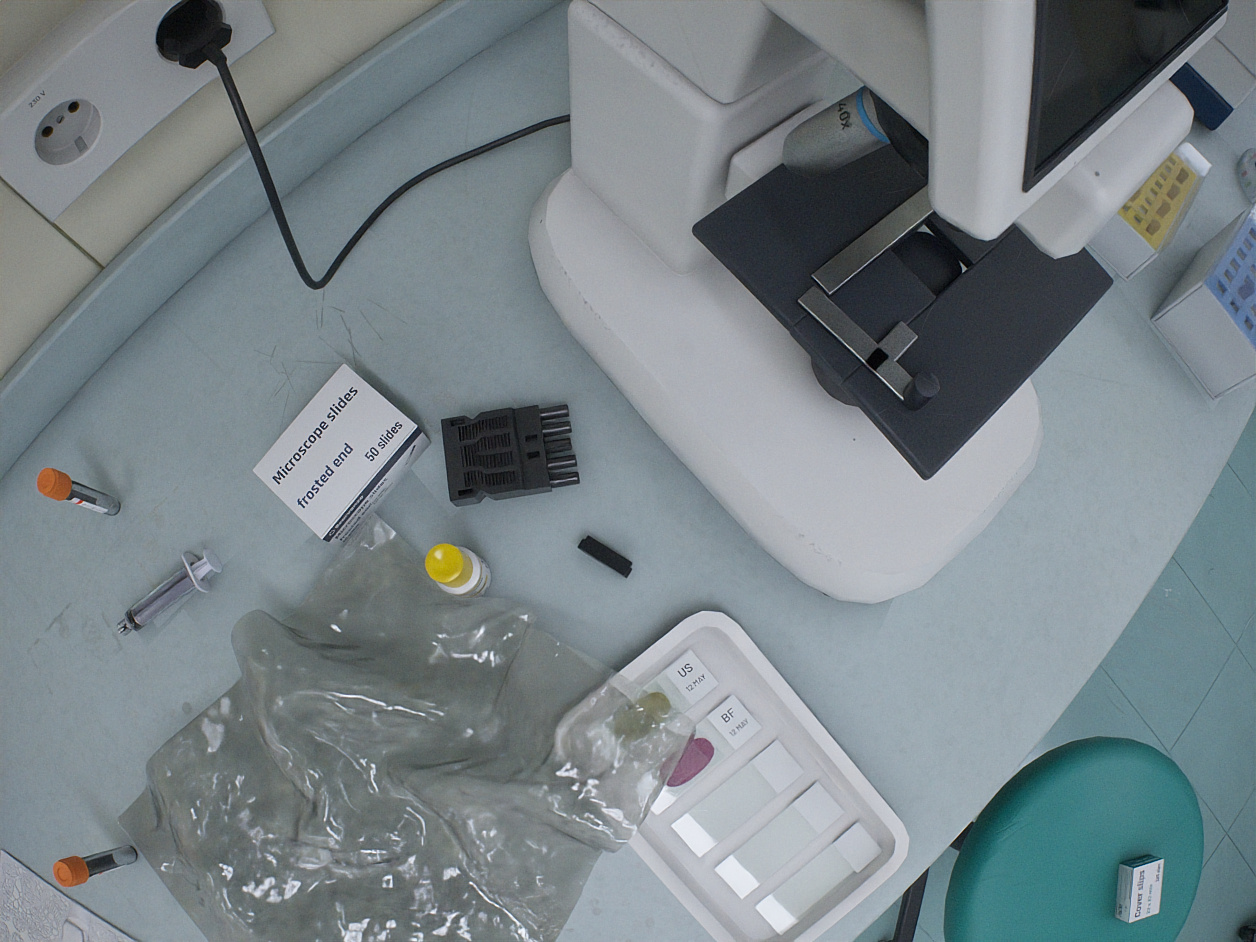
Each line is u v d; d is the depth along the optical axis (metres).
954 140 0.134
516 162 0.504
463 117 0.515
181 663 0.429
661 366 0.410
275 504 0.452
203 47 0.306
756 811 0.406
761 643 0.430
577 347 0.472
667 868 0.387
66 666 0.427
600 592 0.438
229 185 0.452
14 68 0.270
